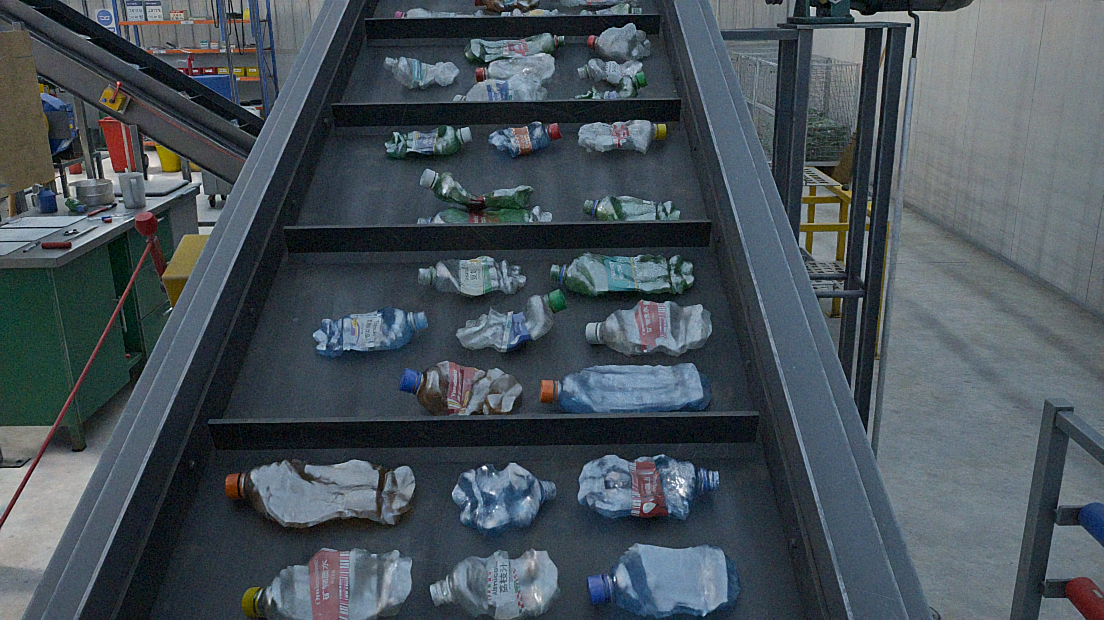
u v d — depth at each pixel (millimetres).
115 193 4859
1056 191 5769
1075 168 5554
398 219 1652
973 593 2896
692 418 1186
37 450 3937
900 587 1040
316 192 1726
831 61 10038
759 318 1259
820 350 1349
